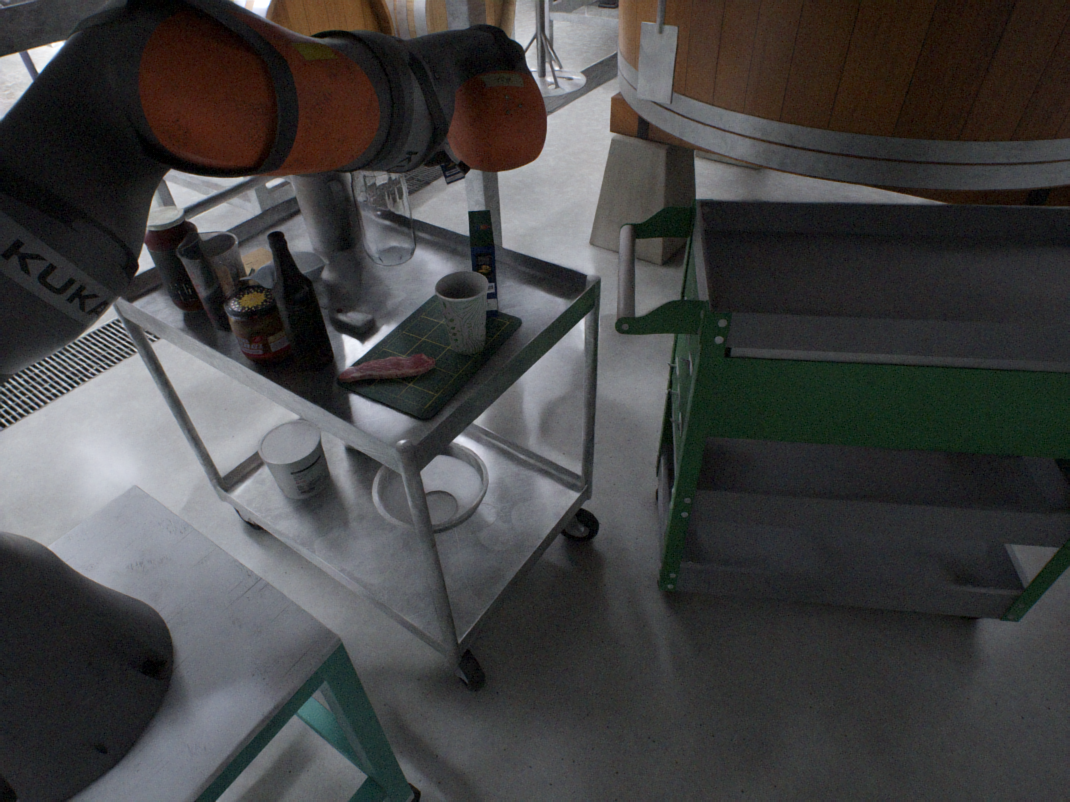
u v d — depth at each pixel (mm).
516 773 1222
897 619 1409
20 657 580
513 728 1280
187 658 748
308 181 1189
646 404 1928
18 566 563
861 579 1303
